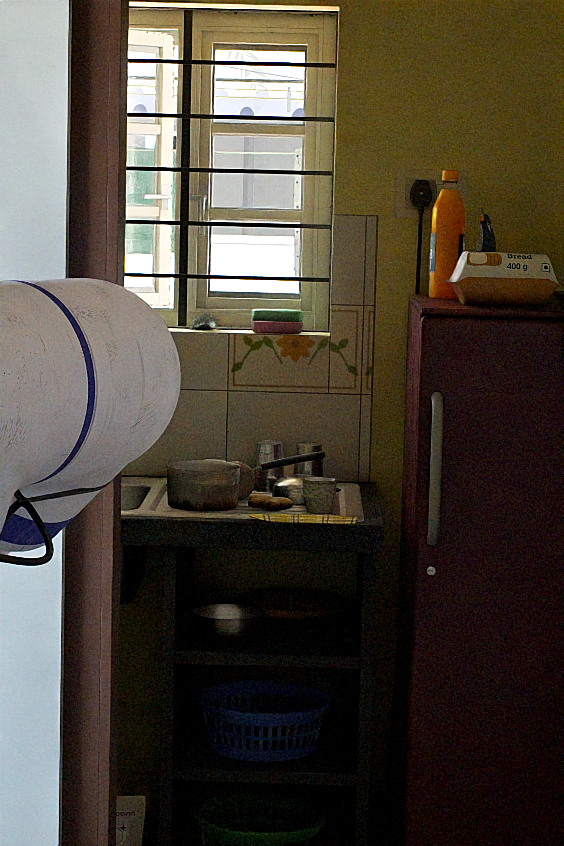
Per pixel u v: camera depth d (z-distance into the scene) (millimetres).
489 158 4185
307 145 4364
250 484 3973
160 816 3795
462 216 3966
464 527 3664
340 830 4204
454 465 3650
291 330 4244
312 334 4251
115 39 1862
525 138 4179
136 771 4362
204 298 4409
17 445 1149
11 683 1922
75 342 1188
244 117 4281
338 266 4217
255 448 4268
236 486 3864
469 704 3704
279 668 4327
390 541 4288
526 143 4180
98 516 1917
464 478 3653
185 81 4285
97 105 1870
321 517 3741
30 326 1162
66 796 1951
